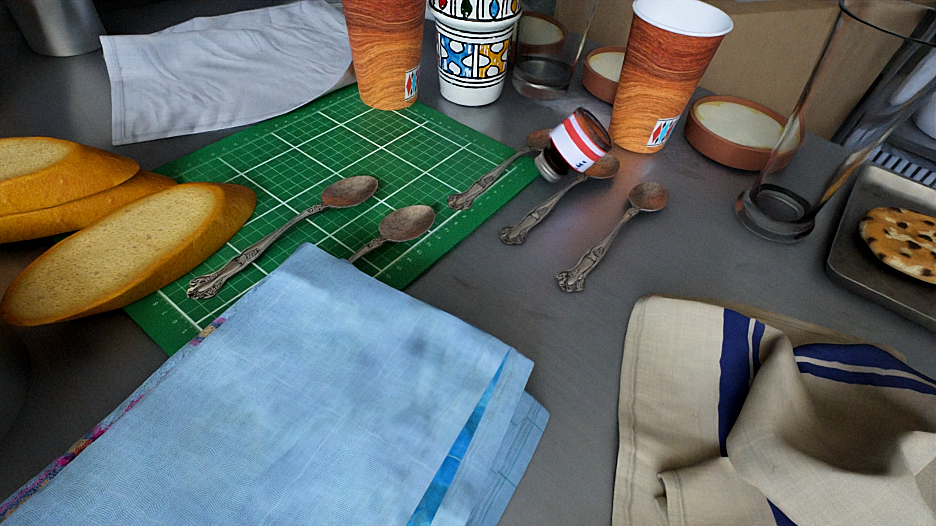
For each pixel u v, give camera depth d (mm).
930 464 260
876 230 384
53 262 276
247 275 310
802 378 272
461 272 333
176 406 223
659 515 236
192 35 479
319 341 255
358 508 205
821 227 404
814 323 331
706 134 443
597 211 391
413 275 323
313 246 283
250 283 306
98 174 314
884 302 340
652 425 267
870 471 204
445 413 237
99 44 491
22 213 299
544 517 232
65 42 467
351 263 310
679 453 255
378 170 395
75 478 196
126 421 213
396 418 232
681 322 298
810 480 209
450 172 402
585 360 294
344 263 281
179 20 552
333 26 577
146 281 279
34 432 236
